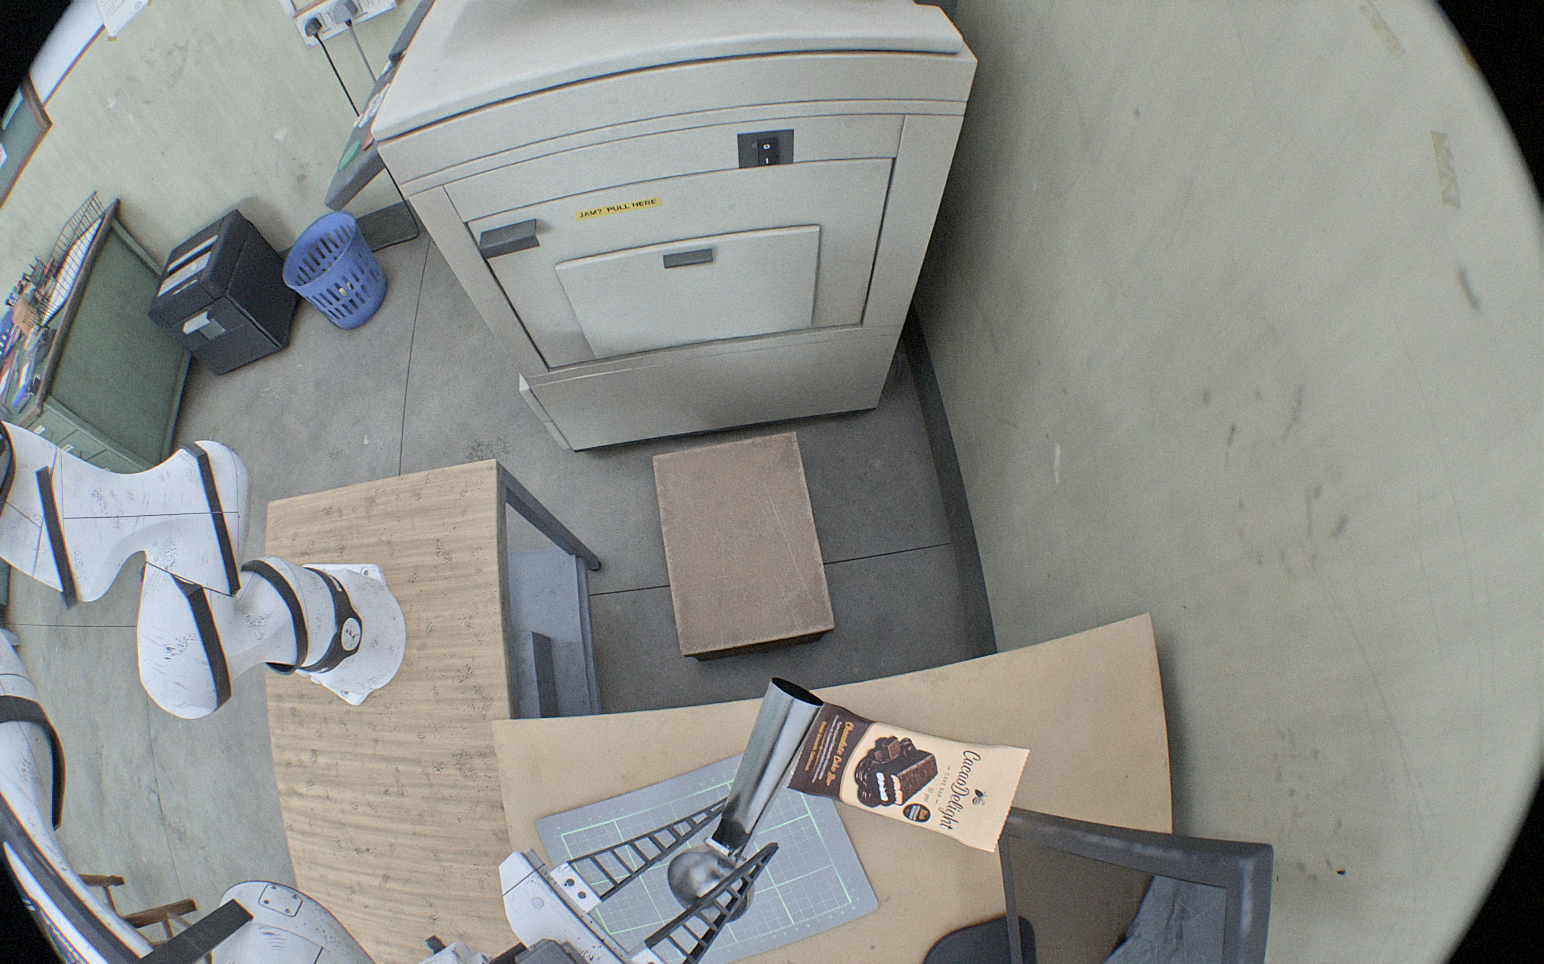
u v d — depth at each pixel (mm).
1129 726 488
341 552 749
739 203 717
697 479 1107
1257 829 363
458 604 727
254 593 483
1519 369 98
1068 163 596
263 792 1128
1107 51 440
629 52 485
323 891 593
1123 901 233
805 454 1378
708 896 307
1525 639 91
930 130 621
